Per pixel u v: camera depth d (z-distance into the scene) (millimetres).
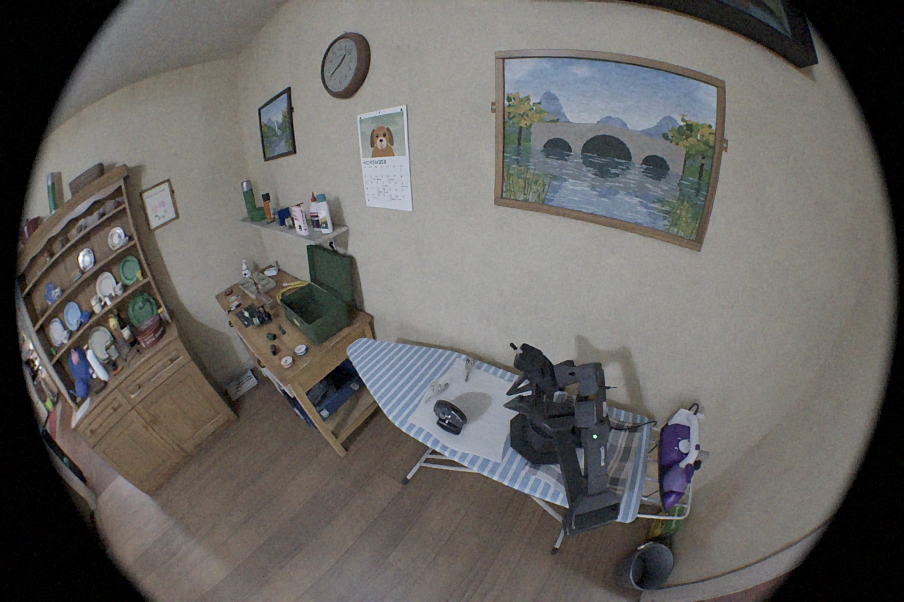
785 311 350
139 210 834
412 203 874
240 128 1338
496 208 735
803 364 316
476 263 860
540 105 529
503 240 771
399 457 1402
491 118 612
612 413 712
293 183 1221
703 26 205
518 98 545
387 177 874
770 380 421
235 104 1213
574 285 716
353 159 922
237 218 1577
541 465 600
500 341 965
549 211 642
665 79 343
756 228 358
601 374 434
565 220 647
